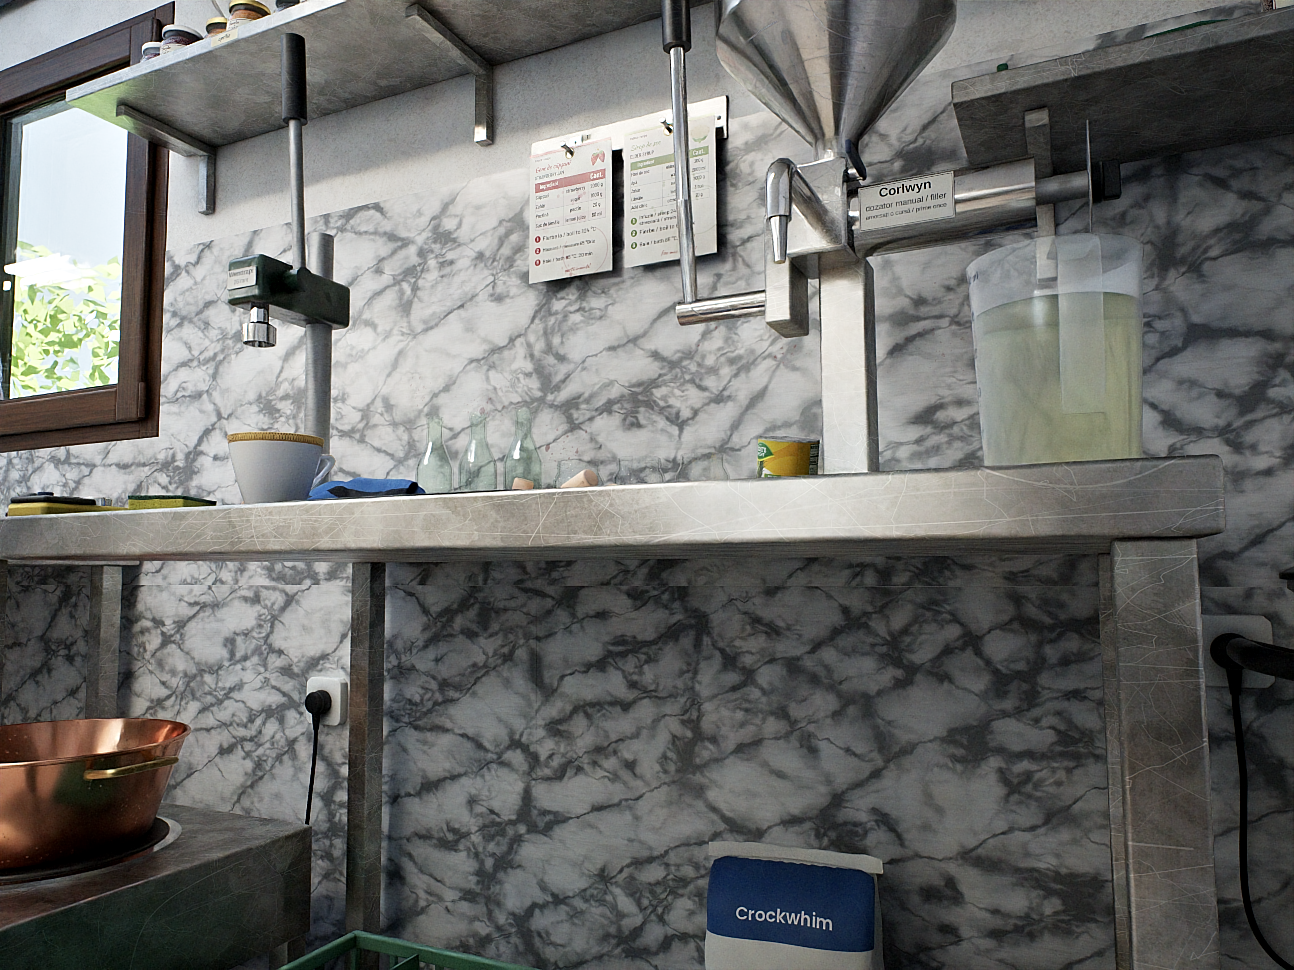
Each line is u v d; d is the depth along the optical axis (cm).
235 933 134.1
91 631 179.1
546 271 144.9
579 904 137.4
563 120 148.8
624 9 139.8
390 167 164.3
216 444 178.7
